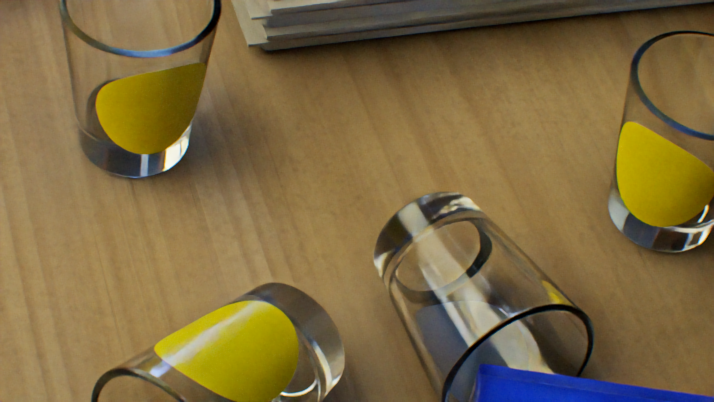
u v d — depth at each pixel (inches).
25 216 20.34
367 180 21.43
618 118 22.79
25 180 20.72
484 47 23.40
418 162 21.76
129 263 20.06
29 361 18.92
